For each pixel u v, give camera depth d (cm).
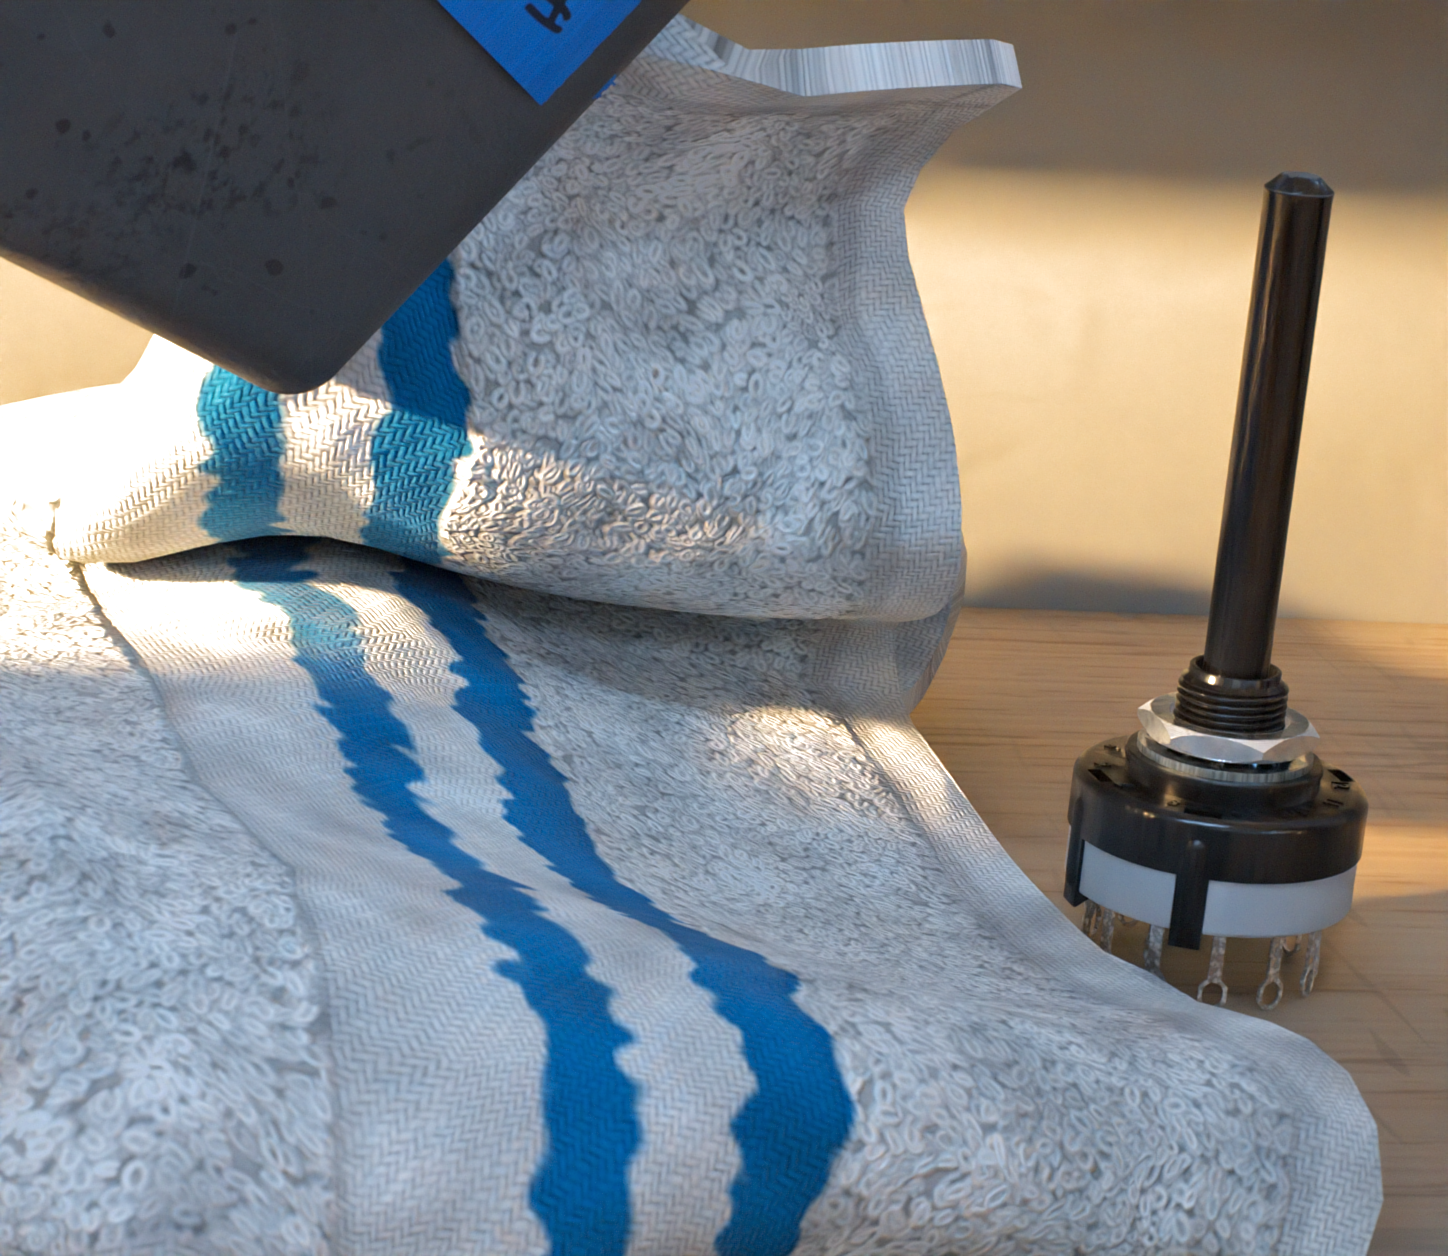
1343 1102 29.3
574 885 30.2
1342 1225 28.7
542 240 33.2
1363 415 47.0
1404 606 47.9
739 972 27.5
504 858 30.2
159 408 32.9
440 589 36.0
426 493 33.7
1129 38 45.1
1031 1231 27.4
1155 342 46.3
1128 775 34.9
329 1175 24.7
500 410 33.3
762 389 34.3
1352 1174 28.8
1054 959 33.1
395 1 29.5
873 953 32.0
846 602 35.7
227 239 29.8
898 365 35.1
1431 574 47.8
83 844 26.6
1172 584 47.2
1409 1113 32.8
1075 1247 27.6
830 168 34.6
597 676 36.1
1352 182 46.1
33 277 43.8
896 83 33.1
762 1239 26.4
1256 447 34.0
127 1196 24.2
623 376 33.7
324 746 31.1
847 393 34.8
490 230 32.9
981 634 45.7
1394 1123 32.5
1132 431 46.6
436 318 32.9
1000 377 46.1
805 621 38.4
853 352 34.9
